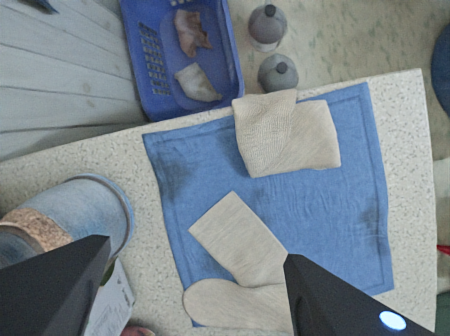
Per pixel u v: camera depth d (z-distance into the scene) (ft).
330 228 1.096
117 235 0.993
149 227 1.128
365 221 1.084
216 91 3.970
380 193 1.063
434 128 3.942
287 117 0.945
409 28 3.730
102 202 0.960
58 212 0.782
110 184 1.063
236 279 1.125
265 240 1.092
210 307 1.158
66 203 0.831
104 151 1.085
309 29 3.799
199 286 1.143
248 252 1.103
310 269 0.205
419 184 1.059
